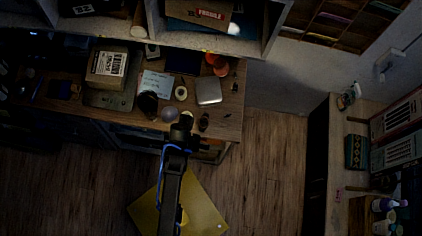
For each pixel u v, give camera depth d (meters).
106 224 2.105
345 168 1.818
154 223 2.123
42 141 2.088
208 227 2.144
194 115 1.418
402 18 1.169
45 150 2.071
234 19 1.021
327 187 1.793
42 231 2.045
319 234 1.829
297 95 2.093
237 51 1.049
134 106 1.408
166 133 1.827
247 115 2.389
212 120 1.418
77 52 1.374
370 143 1.808
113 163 2.222
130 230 2.109
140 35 1.022
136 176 2.211
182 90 1.431
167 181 0.940
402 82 1.664
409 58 1.425
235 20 1.021
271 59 1.714
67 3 0.938
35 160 2.175
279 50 1.615
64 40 1.335
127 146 2.163
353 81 1.776
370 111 1.932
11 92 1.481
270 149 2.333
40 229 2.047
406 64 1.482
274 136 2.362
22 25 1.023
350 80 1.772
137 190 2.186
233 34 1.032
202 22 0.981
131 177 2.207
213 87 1.408
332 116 1.900
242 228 2.170
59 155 2.202
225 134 1.406
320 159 2.015
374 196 1.582
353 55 1.523
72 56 1.414
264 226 2.183
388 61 1.437
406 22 1.184
